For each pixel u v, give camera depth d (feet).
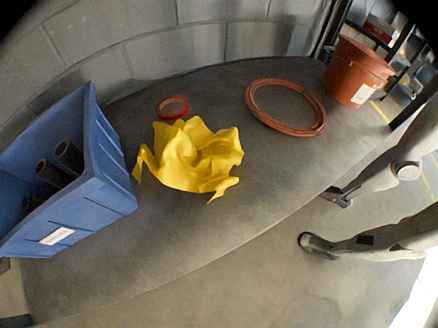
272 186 1.266
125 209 1.051
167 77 1.813
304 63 2.126
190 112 1.537
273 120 1.487
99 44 0.978
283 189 1.259
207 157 1.098
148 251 1.079
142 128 1.466
